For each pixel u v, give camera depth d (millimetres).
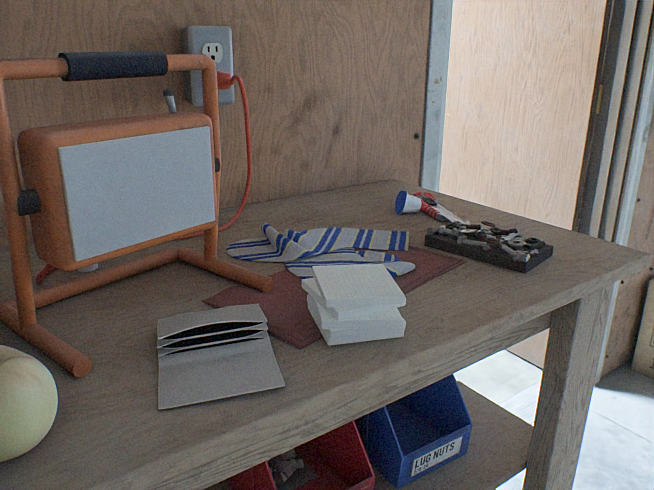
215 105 607
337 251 743
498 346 715
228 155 938
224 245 776
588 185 1901
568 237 820
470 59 2171
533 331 757
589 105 1802
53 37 739
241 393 442
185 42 831
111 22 775
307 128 1016
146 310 588
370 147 1115
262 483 709
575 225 1946
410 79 1127
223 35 839
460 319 575
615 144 1798
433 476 832
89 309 589
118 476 363
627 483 1597
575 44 1803
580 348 772
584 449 1735
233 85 873
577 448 865
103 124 503
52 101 760
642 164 1809
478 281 667
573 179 1899
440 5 1114
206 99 603
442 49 1150
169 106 572
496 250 723
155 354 506
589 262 727
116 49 789
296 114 994
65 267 493
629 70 1717
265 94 947
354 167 1105
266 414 426
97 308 591
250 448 514
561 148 1915
